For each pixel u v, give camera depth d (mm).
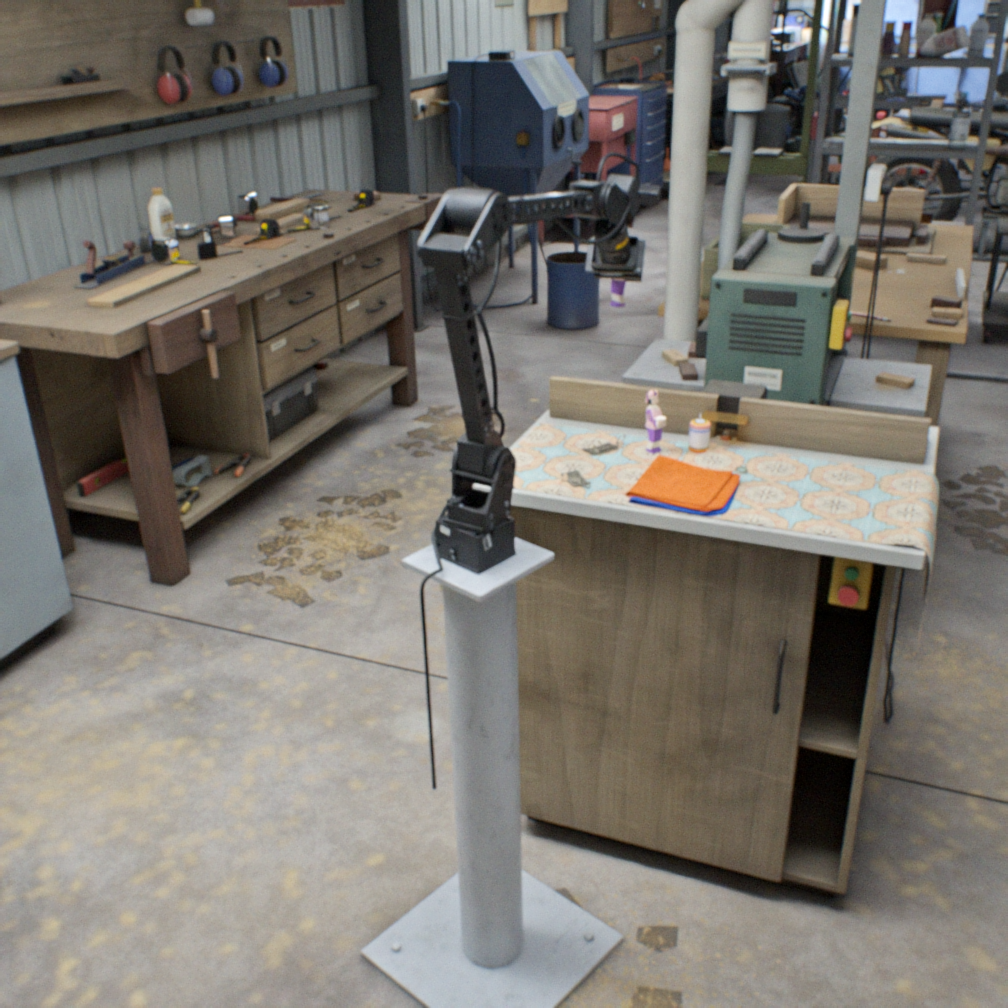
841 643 2340
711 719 2082
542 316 6081
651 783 2204
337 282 4096
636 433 2225
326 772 2617
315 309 3972
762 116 10373
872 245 3954
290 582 3446
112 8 3605
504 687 1804
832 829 2304
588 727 2204
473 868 1972
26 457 2911
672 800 2202
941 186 7054
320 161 5097
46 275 3528
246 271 3529
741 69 2857
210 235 3921
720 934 2155
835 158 10972
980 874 2285
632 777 2216
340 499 3989
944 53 5190
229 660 3056
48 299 3258
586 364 5319
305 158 4977
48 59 3387
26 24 3290
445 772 2609
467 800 1906
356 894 2266
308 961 2114
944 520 3750
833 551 1800
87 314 3102
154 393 3215
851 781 2439
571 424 2276
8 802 2541
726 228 2835
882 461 2076
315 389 4240
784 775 2073
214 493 3612
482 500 1734
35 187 3539
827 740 2047
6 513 2874
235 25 4214
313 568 3522
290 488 4083
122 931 2189
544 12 7250
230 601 3347
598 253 2011
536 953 2106
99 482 3672
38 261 3596
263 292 3548
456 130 6045
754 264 2592
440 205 1519
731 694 2041
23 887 2301
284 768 2633
